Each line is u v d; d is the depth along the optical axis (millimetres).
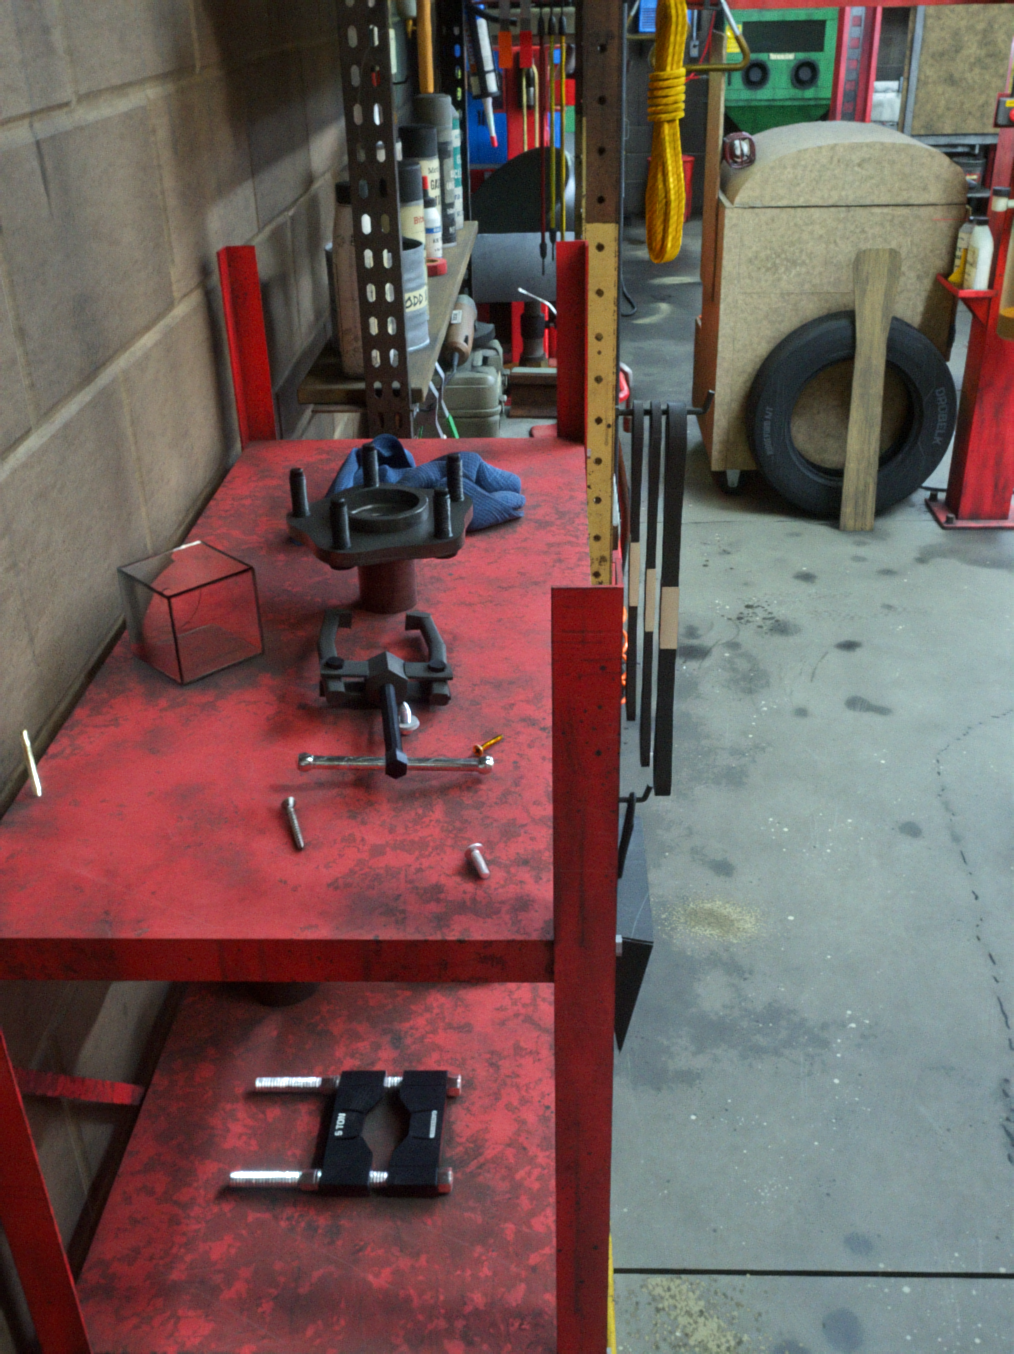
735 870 2898
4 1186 835
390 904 759
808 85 9496
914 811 3086
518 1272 974
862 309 4335
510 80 3231
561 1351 901
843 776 3224
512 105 3258
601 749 663
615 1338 1778
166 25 1285
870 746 3345
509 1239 999
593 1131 796
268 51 1744
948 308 4506
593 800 678
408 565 1093
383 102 1401
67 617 1023
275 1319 943
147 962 745
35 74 963
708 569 4345
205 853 807
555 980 738
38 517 967
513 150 3309
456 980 745
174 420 1307
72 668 1033
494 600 1123
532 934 733
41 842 821
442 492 1023
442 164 2303
